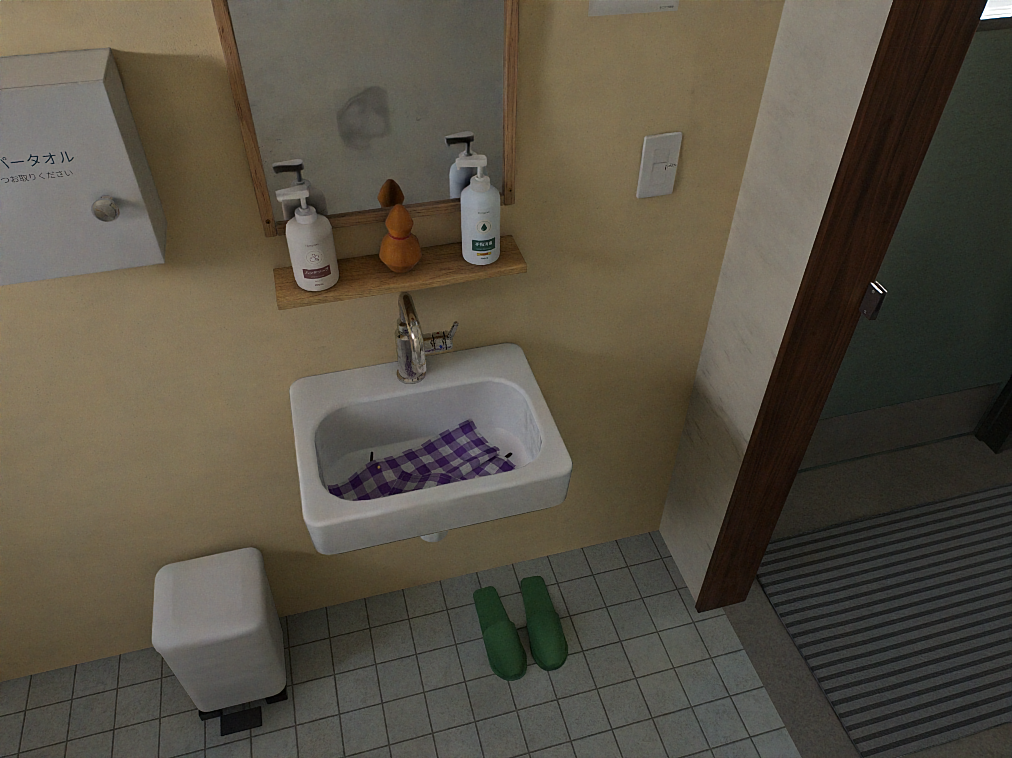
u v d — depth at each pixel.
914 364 2.173
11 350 1.313
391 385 1.496
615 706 1.865
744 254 1.528
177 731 1.810
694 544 2.009
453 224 1.382
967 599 2.079
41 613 1.767
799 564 2.146
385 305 1.459
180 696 1.869
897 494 2.341
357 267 1.345
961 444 2.491
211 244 1.283
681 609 2.054
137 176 1.074
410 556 2.000
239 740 1.797
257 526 1.769
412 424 1.545
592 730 1.823
